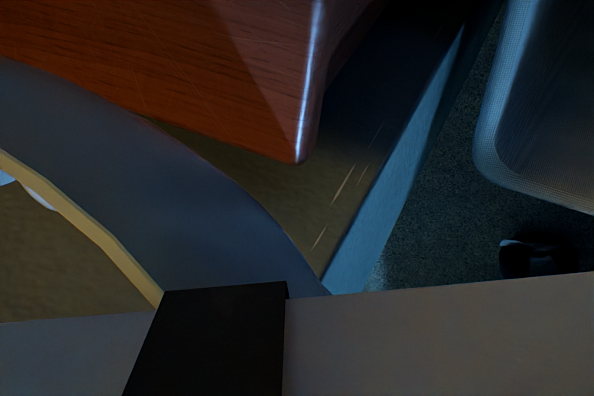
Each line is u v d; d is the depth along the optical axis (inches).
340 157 21.45
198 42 17.90
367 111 23.04
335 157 21.43
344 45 21.54
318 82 17.72
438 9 27.69
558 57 32.59
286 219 19.56
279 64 17.49
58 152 3.22
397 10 27.32
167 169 3.94
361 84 23.96
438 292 2.12
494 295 2.07
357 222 20.17
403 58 25.23
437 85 26.00
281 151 18.66
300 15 16.72
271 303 2.04
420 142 26.49
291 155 18.64
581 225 53.72
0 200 18.93
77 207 3.01
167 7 17.71
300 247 18.95
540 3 27.81
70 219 3.02
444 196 56.21
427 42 26.07
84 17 18.60
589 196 26.86
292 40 17.09
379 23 26.57
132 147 3.82
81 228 3.02
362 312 2.05
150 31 18.18
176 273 3.20
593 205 26.80
